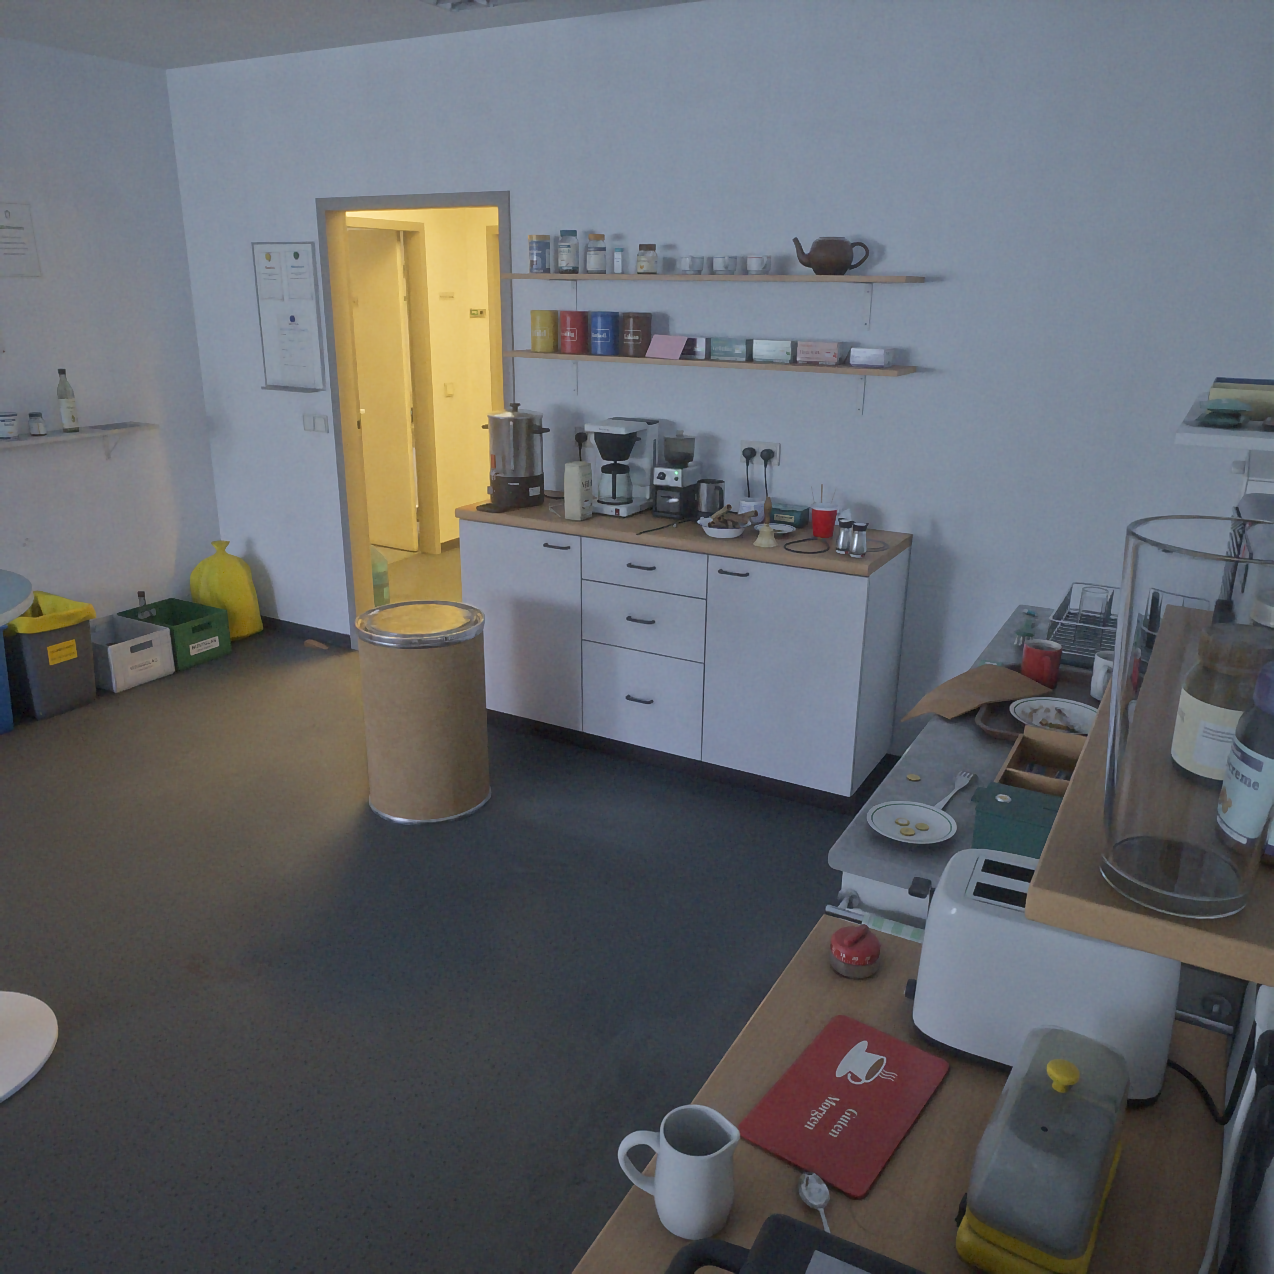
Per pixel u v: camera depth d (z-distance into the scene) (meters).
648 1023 2.565
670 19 3.558
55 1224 2.004
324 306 4.639
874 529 3.689
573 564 3.782
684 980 2.724
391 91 4.180
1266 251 2.921
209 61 4.547
